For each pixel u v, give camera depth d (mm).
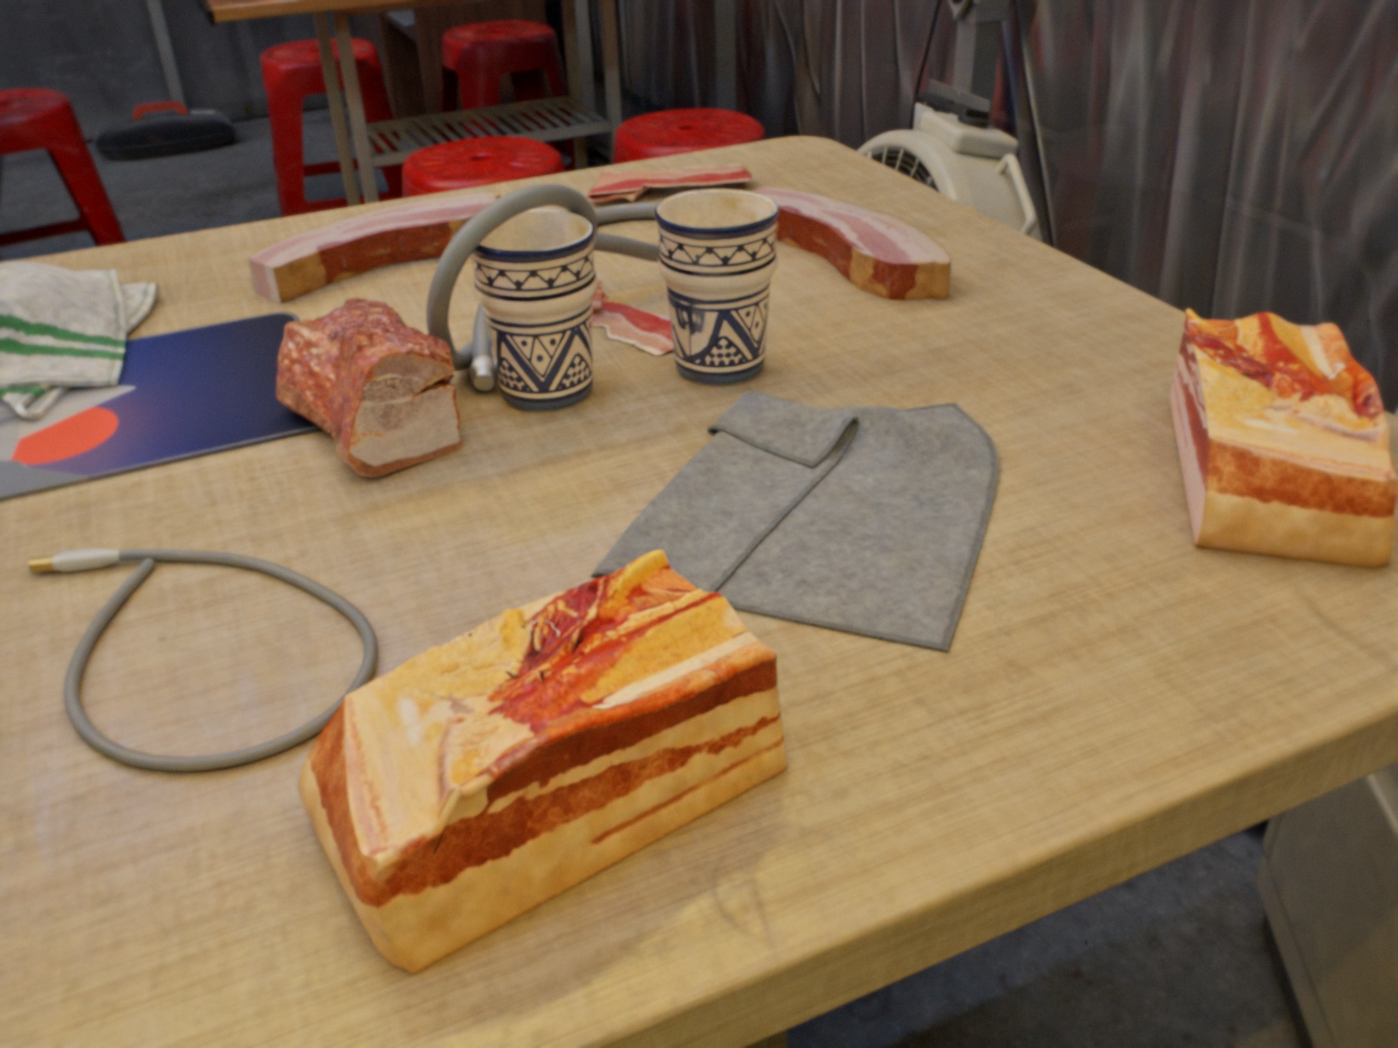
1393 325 2670
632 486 734
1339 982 1106
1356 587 632
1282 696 564
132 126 3927
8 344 861
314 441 791
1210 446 655
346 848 447
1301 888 1196
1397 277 2892
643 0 3994
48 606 647
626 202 1170
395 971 451
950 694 571
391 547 686
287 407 800
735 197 836
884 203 1148
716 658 507
